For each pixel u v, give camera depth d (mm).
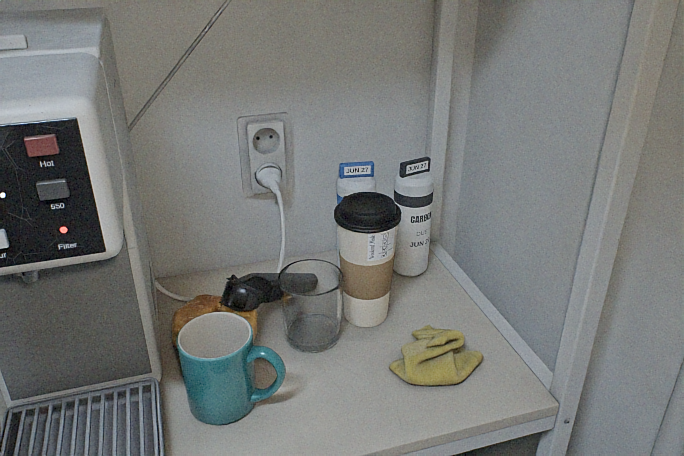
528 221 837
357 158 937
